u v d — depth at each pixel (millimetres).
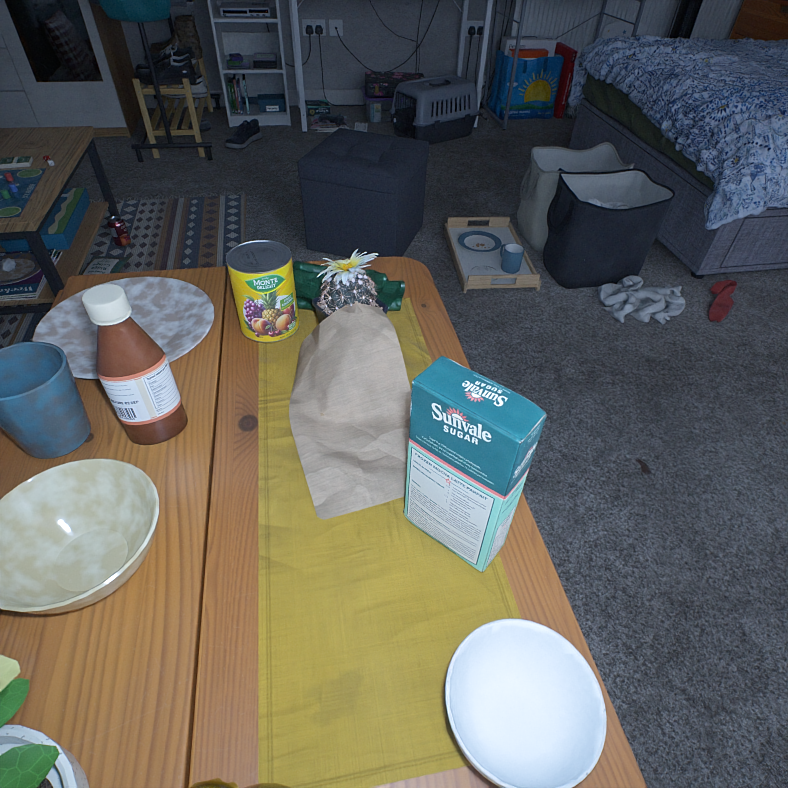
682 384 1769
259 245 652
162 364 505
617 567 1285
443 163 3050
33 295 1707
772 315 2078
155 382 505
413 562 469
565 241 2042
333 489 514
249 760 361
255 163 2948
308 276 733
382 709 386
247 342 677
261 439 563
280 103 3361
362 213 2088
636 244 2046
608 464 1513
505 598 449
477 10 3516
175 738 368
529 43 3459
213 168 2878
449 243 2338
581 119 2898
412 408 397
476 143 3300
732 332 1988
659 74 2257
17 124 2984
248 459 544
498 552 479
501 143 3317
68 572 443
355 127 3422
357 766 361
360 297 592
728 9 3695
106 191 2188
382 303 636
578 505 1409
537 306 2061
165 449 549
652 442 1579
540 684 387
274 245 653
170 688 390
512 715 377
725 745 1026
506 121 3458
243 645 414
